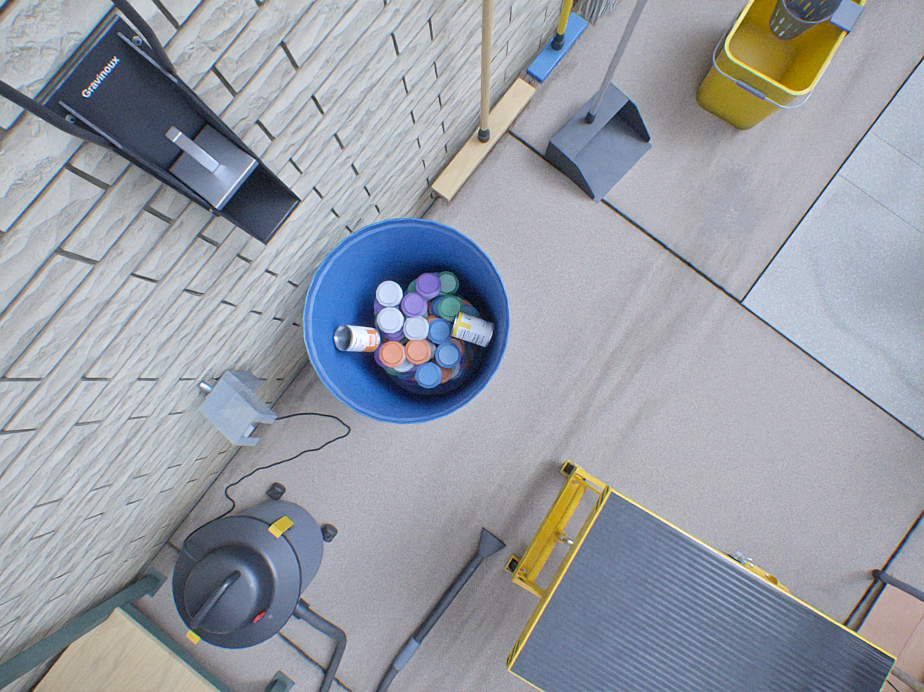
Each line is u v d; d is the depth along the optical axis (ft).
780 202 5.876
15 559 3.284
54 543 3.571
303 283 4.317
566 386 5.746
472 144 5.150
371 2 2.670
